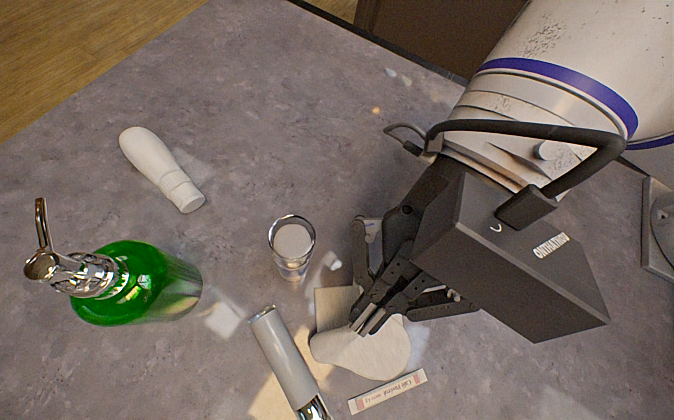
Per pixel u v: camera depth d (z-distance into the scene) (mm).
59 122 390
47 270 155
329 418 267
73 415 265
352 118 461
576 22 134
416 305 225
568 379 335
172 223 352
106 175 367
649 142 163
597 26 129
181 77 451
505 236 103
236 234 357
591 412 324
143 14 1562
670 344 370
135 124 404
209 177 385
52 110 396
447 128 131
